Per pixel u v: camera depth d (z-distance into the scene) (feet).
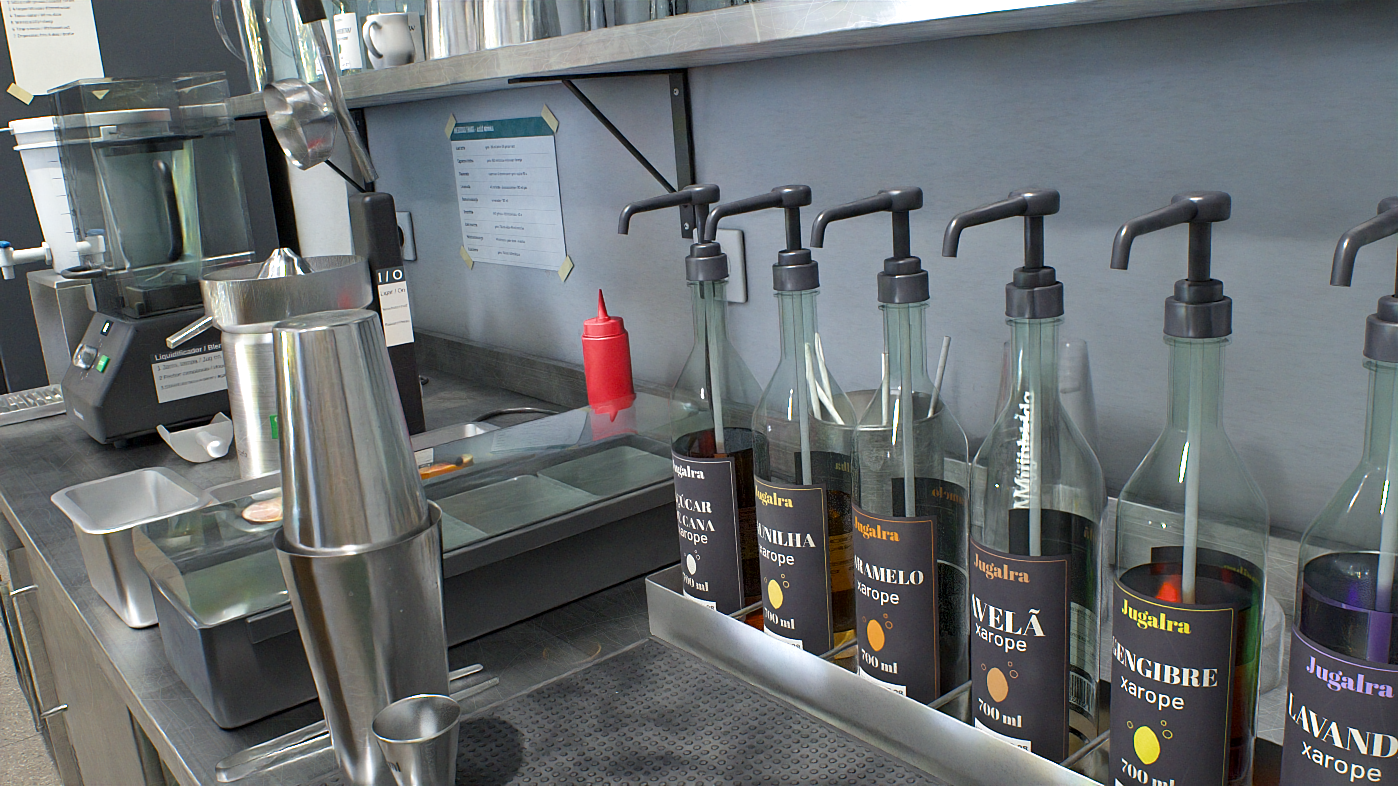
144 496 3.573
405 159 6.171
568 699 2.578
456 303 6.056
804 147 3.799
